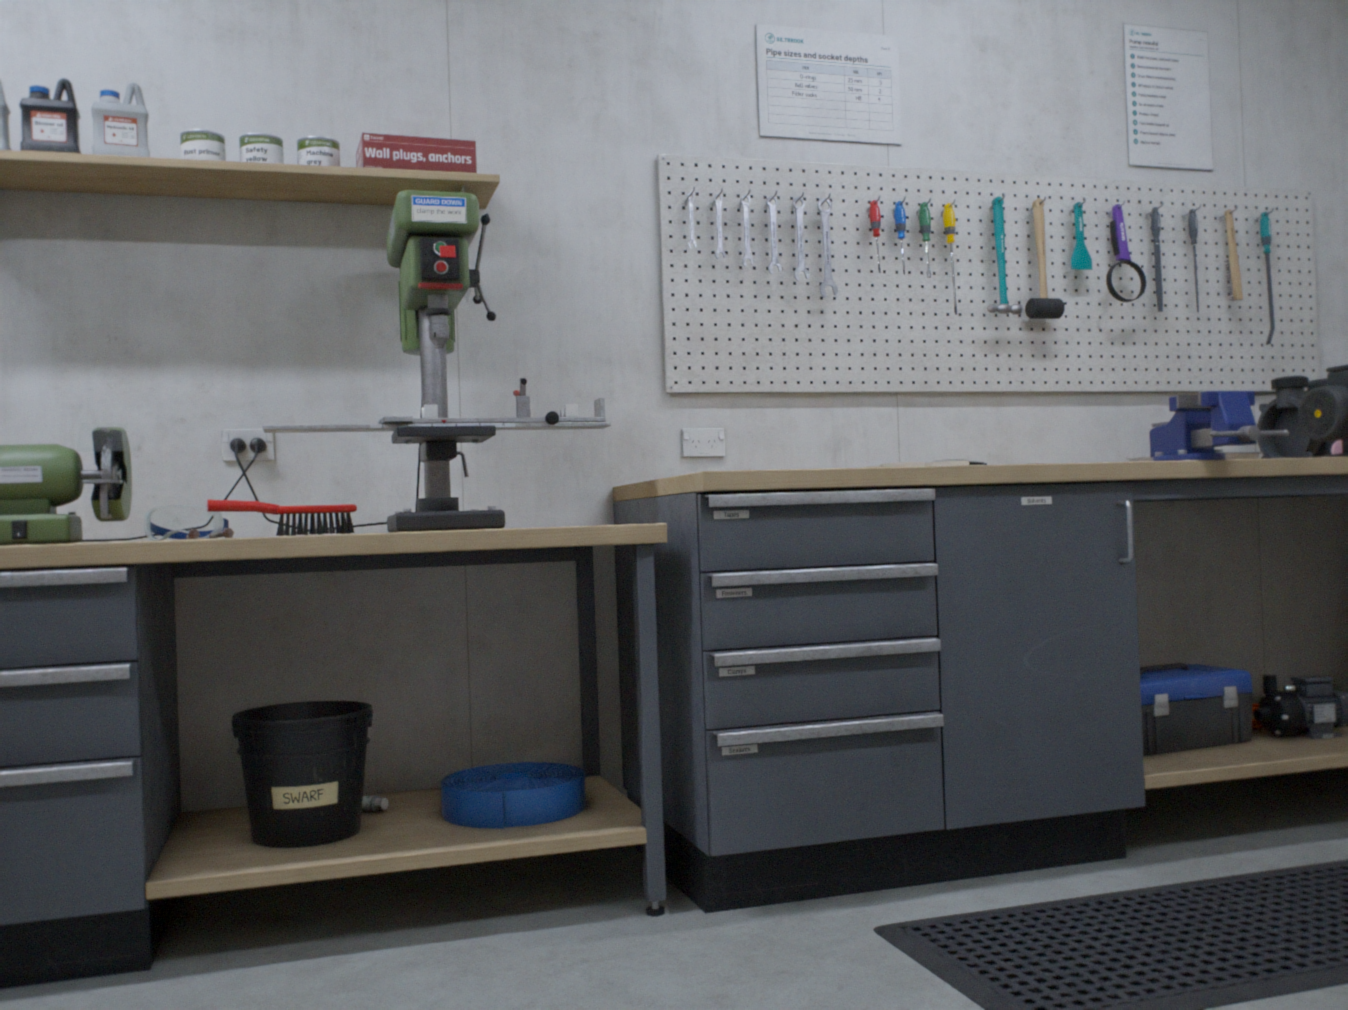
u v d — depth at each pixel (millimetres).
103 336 2764
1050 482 2649
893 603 2517
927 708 2535
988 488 2587
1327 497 3743
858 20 3321
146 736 2257
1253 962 2083
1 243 2708
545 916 2479
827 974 2108
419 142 2772
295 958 2283
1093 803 2644
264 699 2846
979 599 2575
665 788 2699
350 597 2907
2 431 2701
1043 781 2610
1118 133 3553
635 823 2498
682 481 2505
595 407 2667
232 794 2822
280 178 2692
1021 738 2597
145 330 2789
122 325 2775
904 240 3321
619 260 3114
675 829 2634
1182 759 2847
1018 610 2601
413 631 2947
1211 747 2977
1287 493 2820
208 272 2831
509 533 2353
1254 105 3695
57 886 2142
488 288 3017
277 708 2603
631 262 3123
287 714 2614
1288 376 3424
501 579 3011
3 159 2493
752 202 3196
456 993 2081
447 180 2751
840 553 2486
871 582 2504
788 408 3239
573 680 3057
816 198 3248
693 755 2490
